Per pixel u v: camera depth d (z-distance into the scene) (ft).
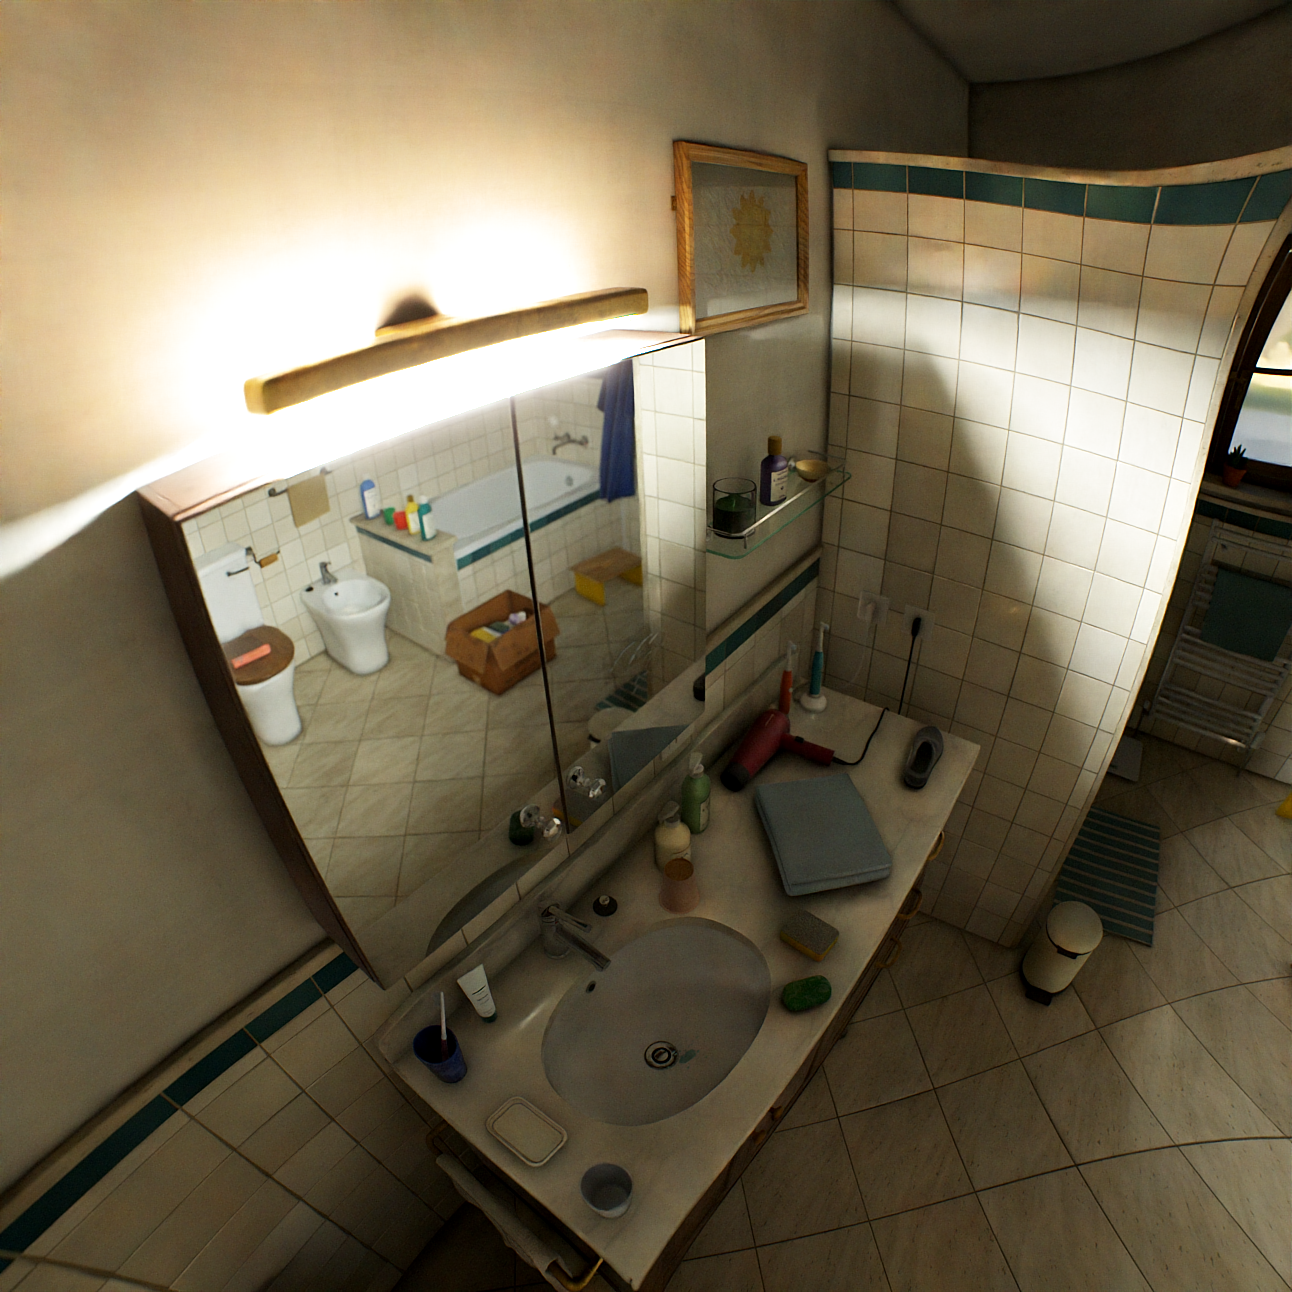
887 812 4.845
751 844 4.698
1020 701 5.417
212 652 1.718
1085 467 4.317
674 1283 4.044
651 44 2.786
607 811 4.475
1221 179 3.007
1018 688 5.384
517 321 2.207
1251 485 7.048
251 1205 2.732
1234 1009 5.367
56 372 1.454
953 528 5.237
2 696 1.540
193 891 2.228
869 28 4.454
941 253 4.324
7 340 1.350
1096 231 3.523
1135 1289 3.974
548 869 4.121
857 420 5.374
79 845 1.809
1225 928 6.069
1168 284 3.377
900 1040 5.759
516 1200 4.595
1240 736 7.729
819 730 5.675
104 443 1.629
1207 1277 4.048
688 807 4.679
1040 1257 4.057
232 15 1.498
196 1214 2.488
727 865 4.553
